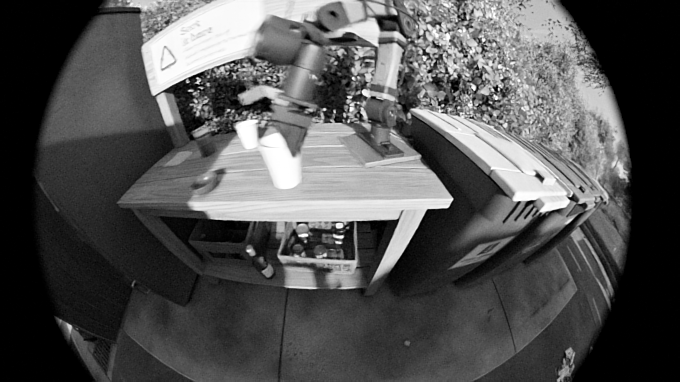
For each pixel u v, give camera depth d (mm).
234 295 912
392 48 301
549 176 196
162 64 366
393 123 440
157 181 441
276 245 1018
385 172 417
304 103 245
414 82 894
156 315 653
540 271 749
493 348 495
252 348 670
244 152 537
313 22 186
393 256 570
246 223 1046
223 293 911
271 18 140
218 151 570
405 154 465
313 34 185
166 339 553
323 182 388
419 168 439
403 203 346
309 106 251
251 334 734
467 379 413
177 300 690
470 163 302
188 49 364
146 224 486
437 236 483
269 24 145
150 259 563
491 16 388
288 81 236
